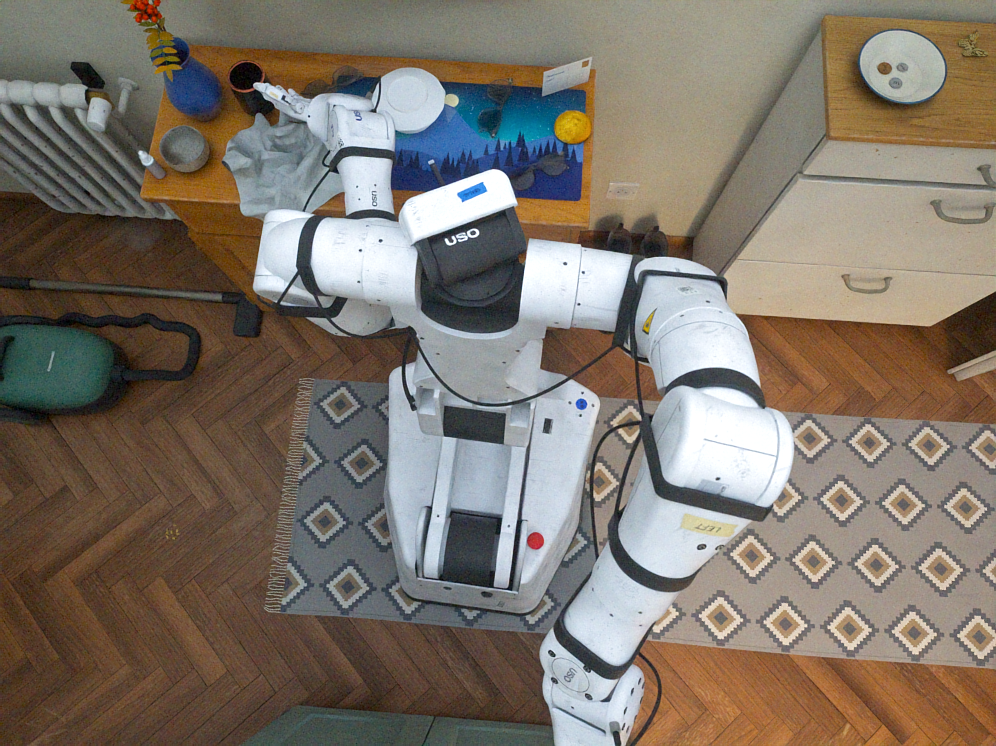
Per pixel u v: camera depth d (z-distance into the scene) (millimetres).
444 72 1473
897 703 1912
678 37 1399
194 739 1898
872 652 1942
